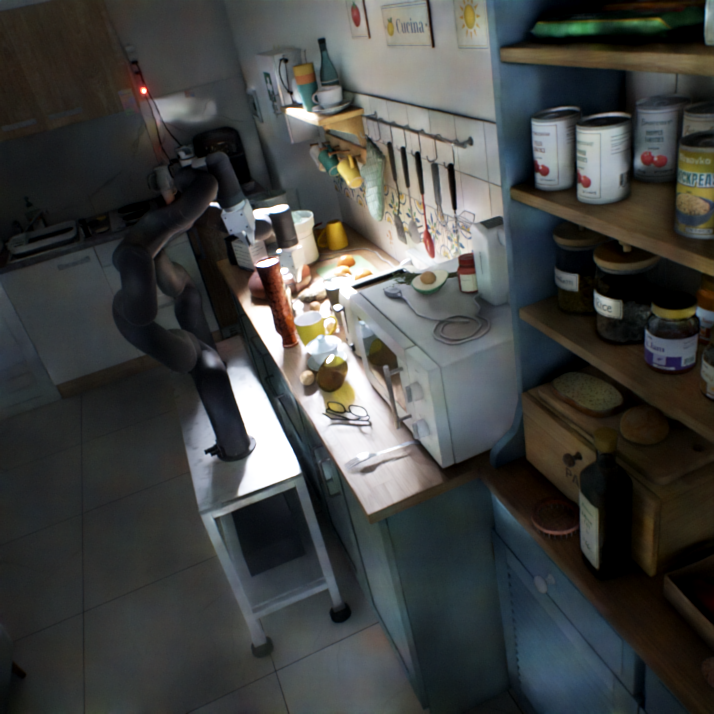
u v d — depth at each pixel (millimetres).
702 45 710
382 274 1941
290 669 2066
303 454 2413
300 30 2666
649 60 733
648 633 999
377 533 1465
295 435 2447
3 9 3442
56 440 3506
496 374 1367
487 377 1362
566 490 1250
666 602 1038
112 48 3419
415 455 1508
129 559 2626
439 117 1782
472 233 1442
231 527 2347
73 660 2256
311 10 2463
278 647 2143
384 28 1911
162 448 3251
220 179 1709
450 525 1494
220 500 1807
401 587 1536
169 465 3118
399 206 2126
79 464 3270
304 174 3422
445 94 1728
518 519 1267
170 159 3884
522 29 991
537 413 1252
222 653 2165
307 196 3526
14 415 3832
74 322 3697
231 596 2363
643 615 1026
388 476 1464
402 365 1440
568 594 1194
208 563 2524
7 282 3482
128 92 3529
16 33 3244
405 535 1454
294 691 1999
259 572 2130
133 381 3910
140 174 4013
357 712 1905
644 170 991
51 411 3788
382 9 1880
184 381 2422
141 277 1595
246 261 2679
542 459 1301
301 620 2217
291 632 2183
